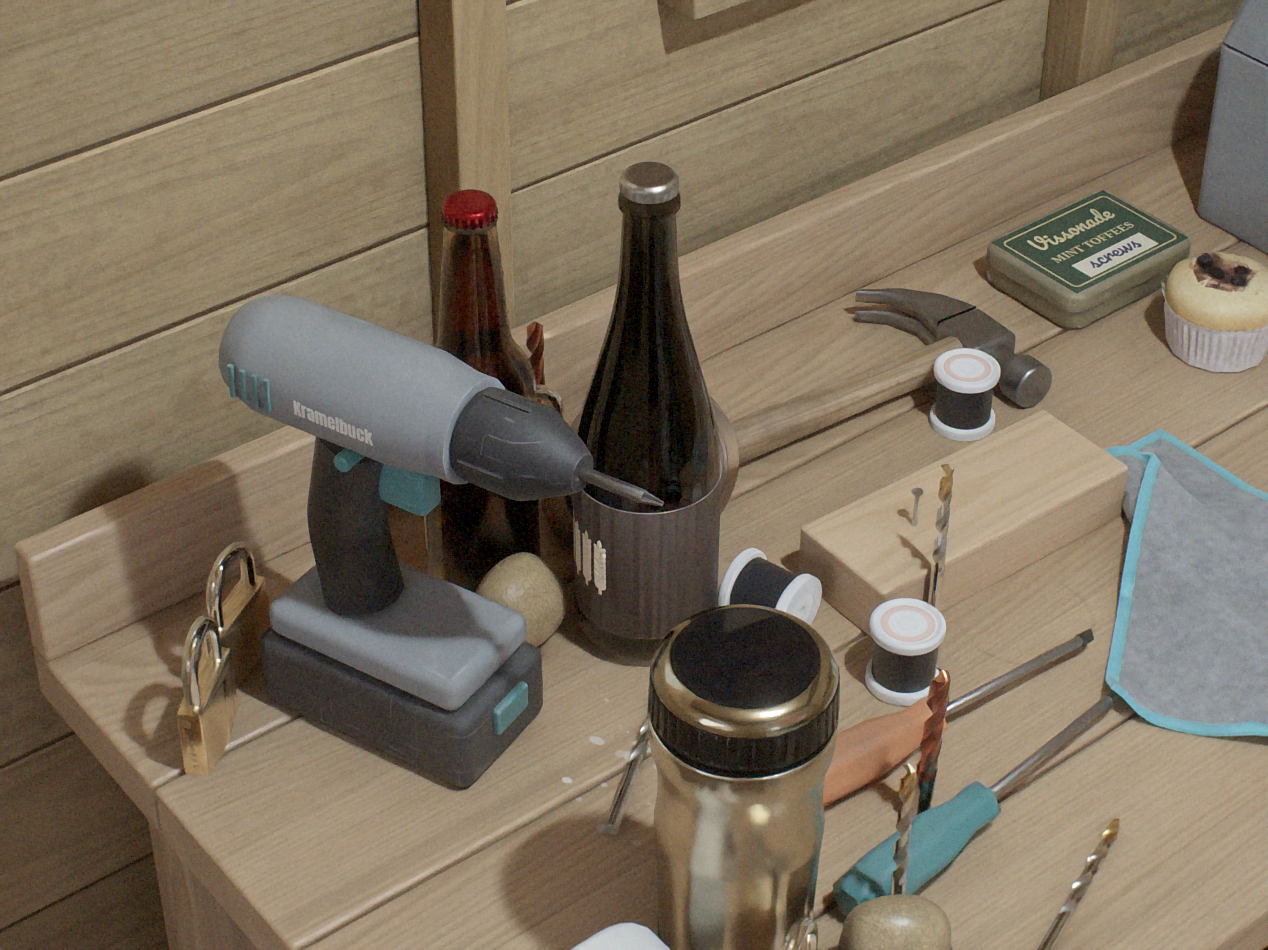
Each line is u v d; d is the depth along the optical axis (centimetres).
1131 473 134.7
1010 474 132.5
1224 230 160.1
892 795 117.2
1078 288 148.9
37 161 117.0
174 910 136.0
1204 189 160.1
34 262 119.5
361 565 116.2
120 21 116.5
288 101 125.2
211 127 122.7
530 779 117.9
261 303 112.6
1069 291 148.7
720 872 101.6
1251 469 138.8
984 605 128.9
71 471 126.9
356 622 117.5
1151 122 166.6
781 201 154.0
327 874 112.6
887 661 121.5
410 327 138.1
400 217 133.8
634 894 111.8
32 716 132.9
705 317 145.4
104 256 122.1
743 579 125.4
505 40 128.2
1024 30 162.2
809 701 97.7
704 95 145.0
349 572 116.3
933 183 153.9
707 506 120.2
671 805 101.6
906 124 158.6
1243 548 130.1
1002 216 160.3
